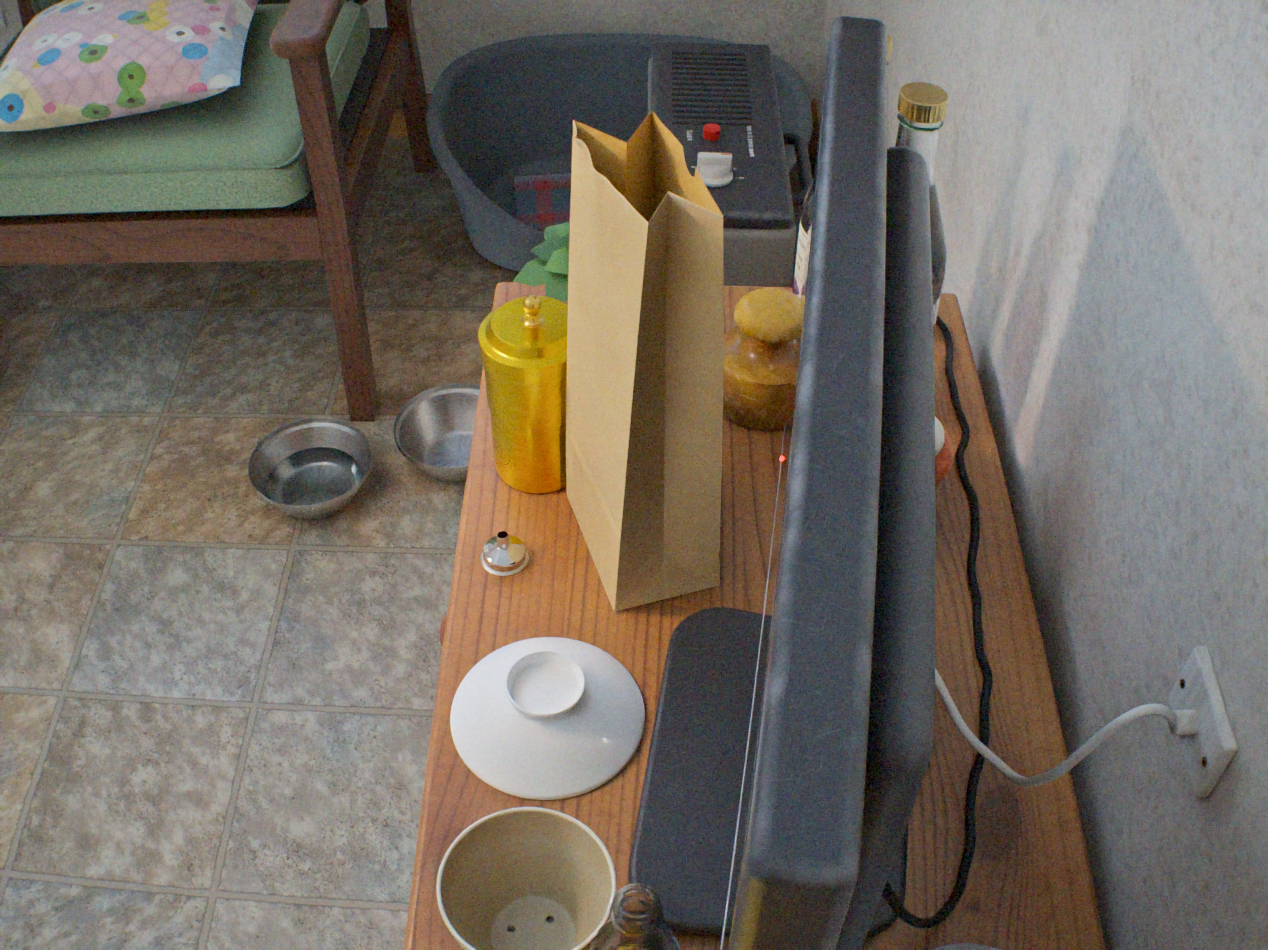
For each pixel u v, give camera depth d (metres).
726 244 1.413
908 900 0.773
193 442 1.851
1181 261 0.726
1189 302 0.715
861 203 0.608
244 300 2.086
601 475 0.890
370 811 1.436
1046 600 0.984
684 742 0.839
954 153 1.300
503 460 1.000
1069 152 0.931
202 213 1.671
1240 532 0.645
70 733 1.493
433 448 1.846
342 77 1.774
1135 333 0.803
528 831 0.750
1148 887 0.743
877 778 0.456
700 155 1.415
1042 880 0.780
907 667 0.470
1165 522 0.750
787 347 1.039
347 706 1.536
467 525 0.989
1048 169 0.984
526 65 2.239
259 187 1.597
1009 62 1.086
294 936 1.323
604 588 0.947
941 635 0.919
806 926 0.389
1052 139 0.972
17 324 2.047
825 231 0.592
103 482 1.792
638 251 0.727
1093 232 0.882
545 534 0.983
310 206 1.679
